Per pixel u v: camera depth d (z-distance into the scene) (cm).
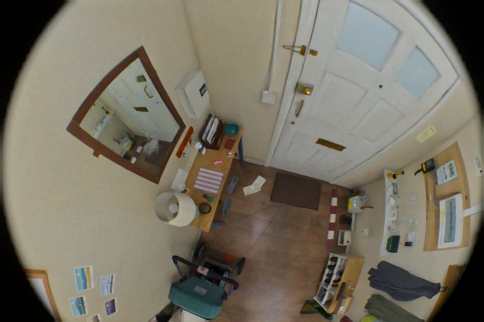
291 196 177.5
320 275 133.4
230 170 194.0
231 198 179.6
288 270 141.0
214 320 110.5
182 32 43.9
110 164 36.7
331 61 47.4
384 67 32.8
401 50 18.0
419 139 48.7
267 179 187.8
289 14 32.8
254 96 88.8
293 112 91.6
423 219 42.9
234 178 188.1
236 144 111.5
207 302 58.1
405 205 71.0
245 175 190.8
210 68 73.5
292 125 104.7
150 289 62.0
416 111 36.5
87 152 25.6
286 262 145.6
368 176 129.9
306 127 101.2
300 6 27.3
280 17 34.9
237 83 81.5
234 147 110.5
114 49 20.3
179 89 60.1
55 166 13.6
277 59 58.2
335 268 116.2
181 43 48.1
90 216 27.7
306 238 156.0
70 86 12.2
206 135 105.9
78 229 21.2
